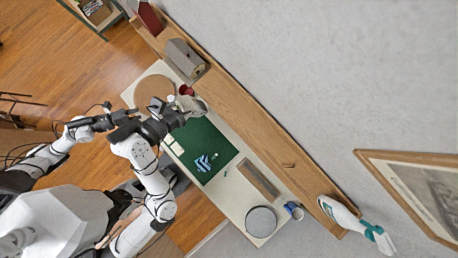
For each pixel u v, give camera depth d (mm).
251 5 252
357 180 412
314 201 590
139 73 1834
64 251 349
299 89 332
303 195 593
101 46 1876
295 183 598
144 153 391
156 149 1747
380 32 142
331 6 160
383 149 253
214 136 894
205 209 1682
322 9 170
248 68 453
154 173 449
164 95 885
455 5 95
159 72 936
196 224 1666
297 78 309
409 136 196
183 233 1657
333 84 244
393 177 274
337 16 163
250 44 348
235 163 882
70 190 473
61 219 379
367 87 198
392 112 193
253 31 303
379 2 126
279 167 604
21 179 426
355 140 299
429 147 182
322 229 679
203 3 362
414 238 377
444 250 305
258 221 809
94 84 1827
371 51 162
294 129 522
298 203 858
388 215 406
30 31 1911
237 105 628
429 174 204
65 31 1904
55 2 1951
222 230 1503
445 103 139
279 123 599
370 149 279
